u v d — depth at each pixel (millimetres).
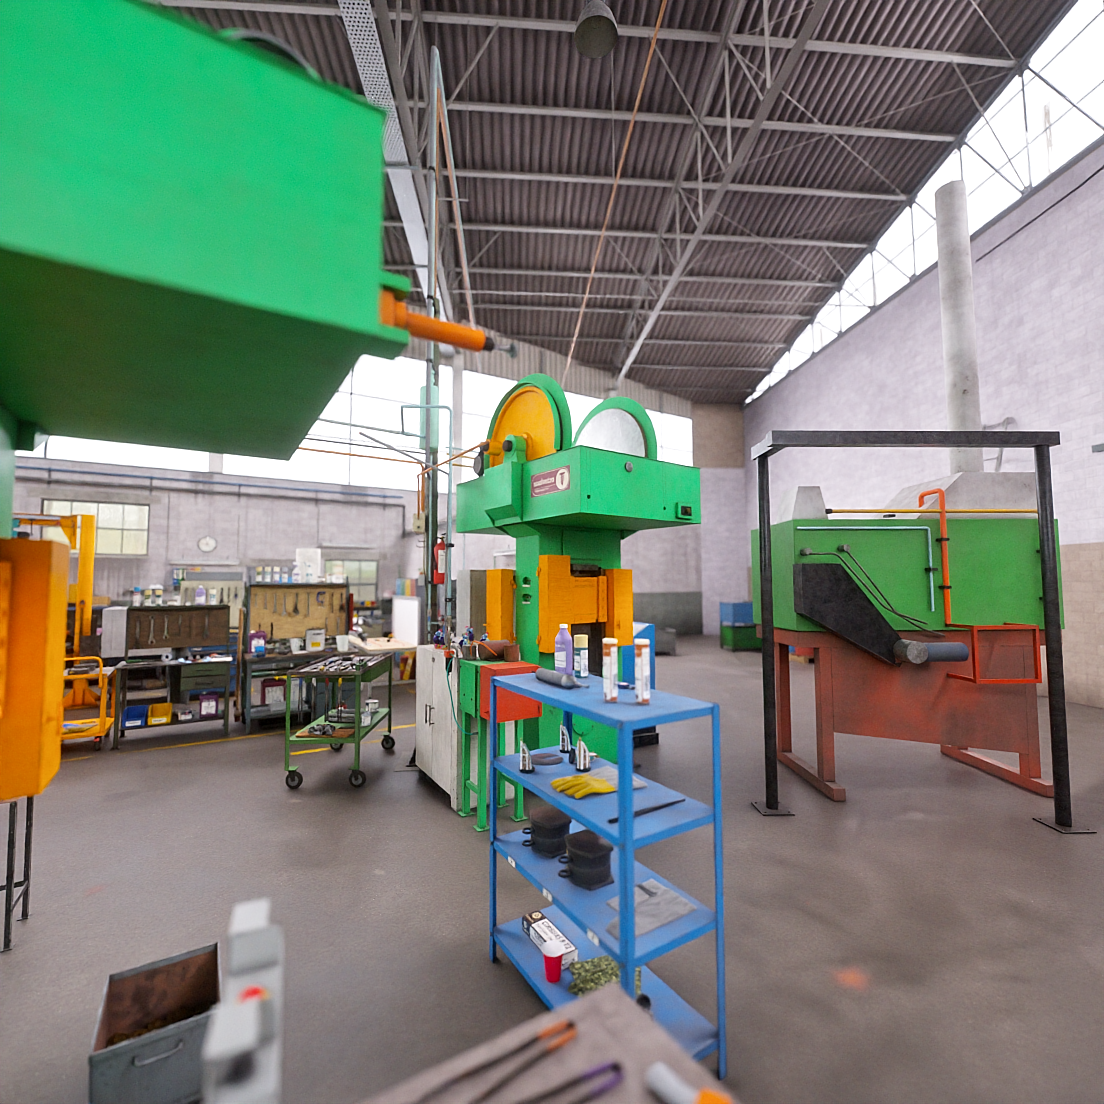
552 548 4831
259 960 1110
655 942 1798
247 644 6846
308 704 7002
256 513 11412
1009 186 8764
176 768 5122
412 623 9059
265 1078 860
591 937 1857
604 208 11025
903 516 4905
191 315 1047
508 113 9133
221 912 2867
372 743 5930
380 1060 1970
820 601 4366
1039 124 8245
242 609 6598
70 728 5654
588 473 4055
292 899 2989
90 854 3478
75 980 2361
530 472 4532
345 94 1120
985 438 3948
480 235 11654
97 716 7137
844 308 13179
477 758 4259
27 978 2370
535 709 3824
